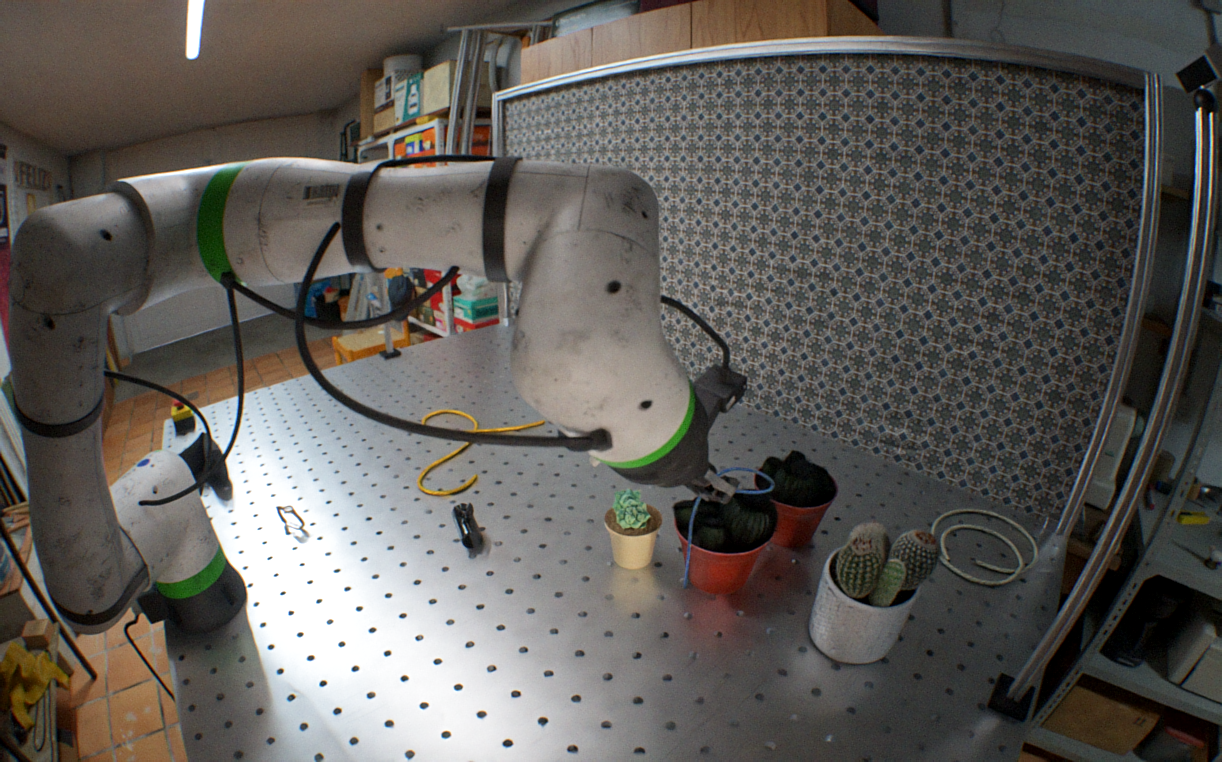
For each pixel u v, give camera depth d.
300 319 0.327
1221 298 0.680
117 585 0.363
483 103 2.625
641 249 0.369
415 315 3.320
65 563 0.284
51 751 0.498
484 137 2.776
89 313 0.244
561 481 0.987
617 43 1.359
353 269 0.412
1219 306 0.689
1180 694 0.622
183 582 0.518
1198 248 0.240
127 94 1.960
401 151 2.937
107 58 1.316
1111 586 1.050
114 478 2.200
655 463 0.420
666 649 0.622
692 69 1.099
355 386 1.402
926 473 0.988
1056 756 0.956
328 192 0.362
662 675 0.582
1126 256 0.580
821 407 1.141
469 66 2.363
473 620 0.656
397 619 0.642
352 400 0.315
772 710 0.525
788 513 0.759
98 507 0.320
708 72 1.073
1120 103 0.493
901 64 0.767
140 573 0.415
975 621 0.611
